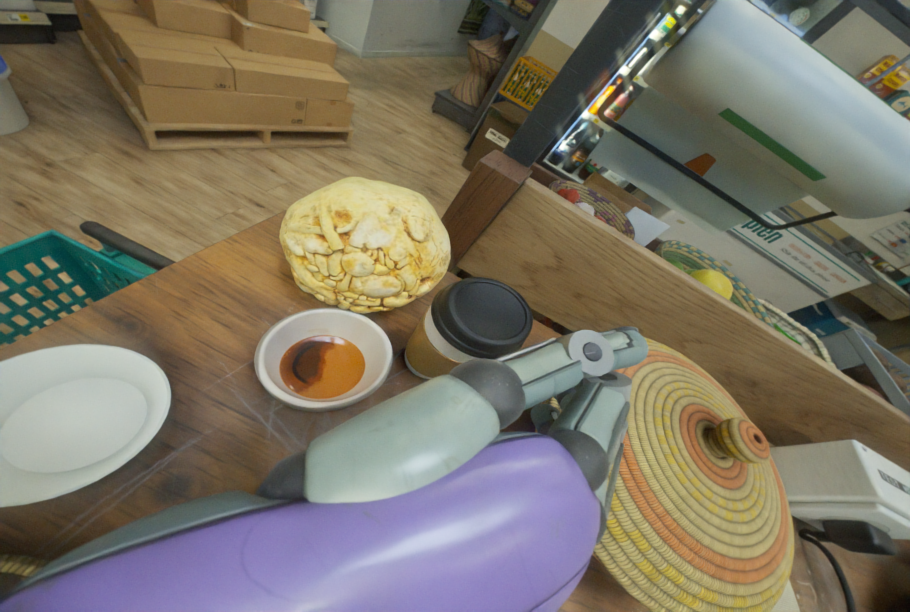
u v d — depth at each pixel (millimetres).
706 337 337
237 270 251
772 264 1922
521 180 280
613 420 93
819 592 283
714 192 395
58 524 135
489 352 184
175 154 1268
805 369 321
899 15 171
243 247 266
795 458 333
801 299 2013
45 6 1296
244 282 248
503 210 311
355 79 2439
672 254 577
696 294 304
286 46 1371
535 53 2080
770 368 337
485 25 4714
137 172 1142
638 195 2526
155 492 156
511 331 193
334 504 52
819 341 600
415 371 250
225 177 1303
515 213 309
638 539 161
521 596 55
